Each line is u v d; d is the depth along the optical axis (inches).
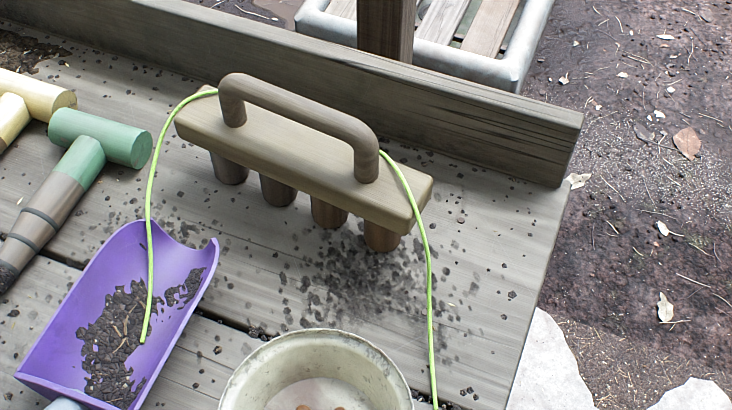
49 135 21.41
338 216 19.96
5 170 21.60
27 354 16.66
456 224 20.66
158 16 22.06
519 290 19.43
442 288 19.44
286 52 21.14
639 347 45.21
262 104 17.70
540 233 20.51
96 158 20.86
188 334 18.58
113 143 20.90
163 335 18.10
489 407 17.53
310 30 56.27
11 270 18.86
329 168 18.41
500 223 20.69
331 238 20.33
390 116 21.58
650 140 55.05
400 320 18.87
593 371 44.25
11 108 21.69
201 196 21.13
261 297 19.21
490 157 21.31
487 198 21.21
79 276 17.85
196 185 21.36
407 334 18.64
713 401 43.04
